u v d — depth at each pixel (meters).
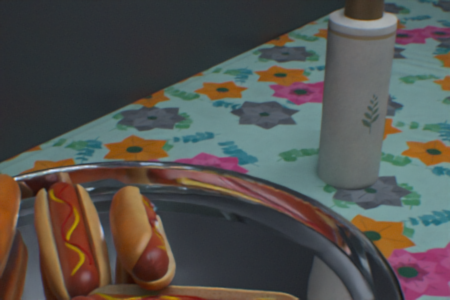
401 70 0.992
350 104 0.694
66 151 0.790
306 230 0.661
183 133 0.829
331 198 0.718
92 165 0.712
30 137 0.787
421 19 1.170
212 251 0.641
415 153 0.797
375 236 0.665
